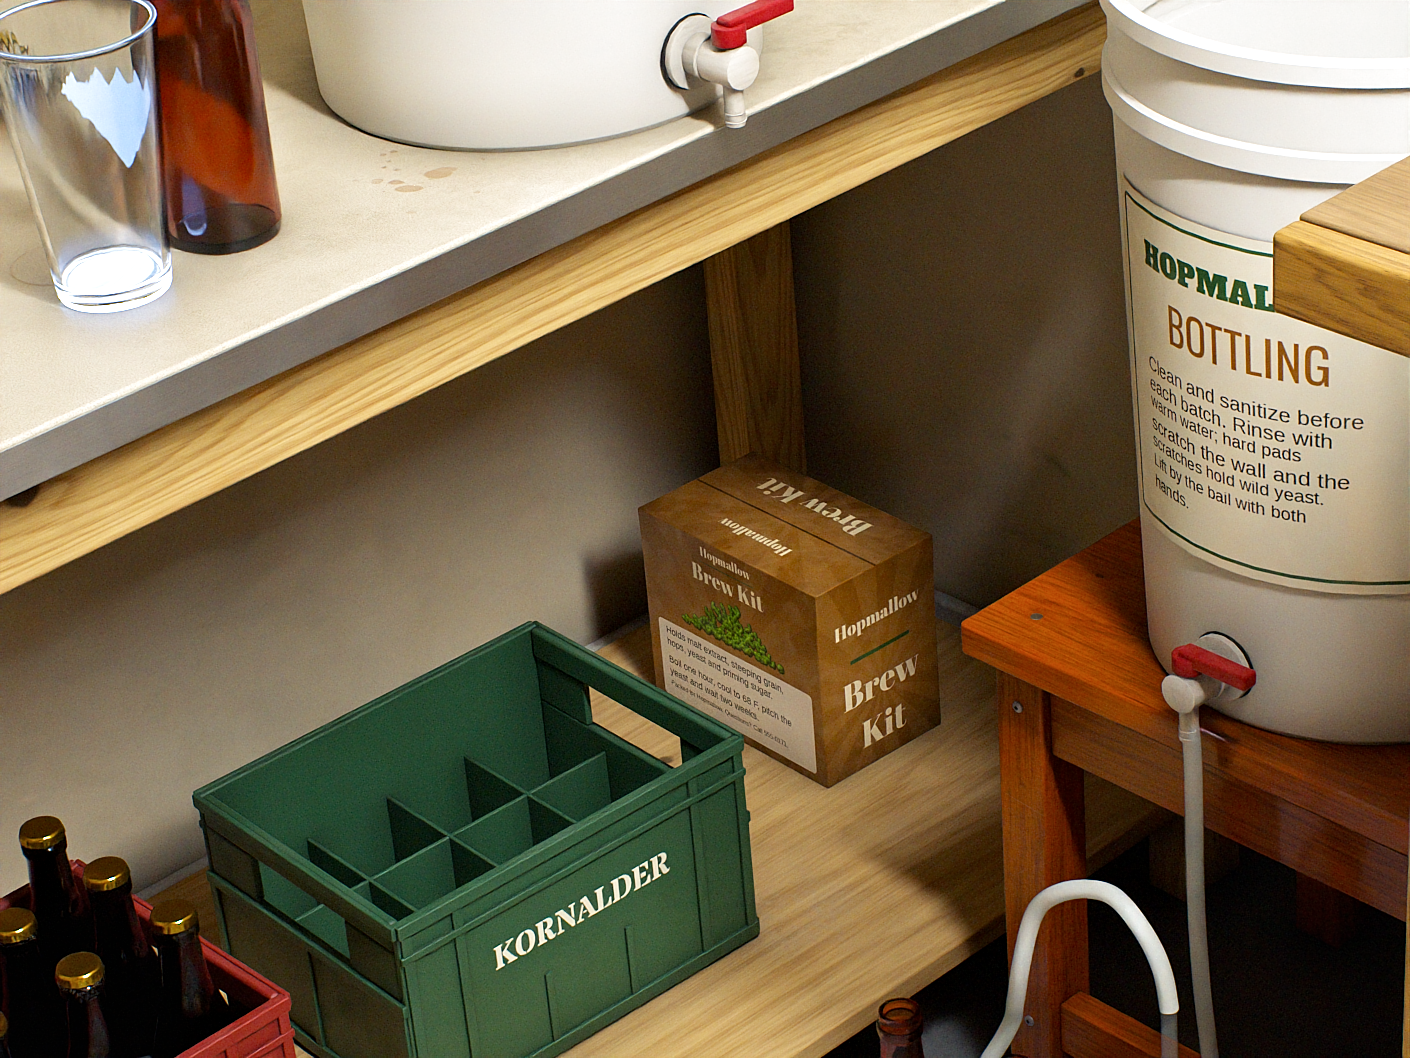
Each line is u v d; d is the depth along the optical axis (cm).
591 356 270.7
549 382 268.4
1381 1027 244.4
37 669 242.3
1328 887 250.4
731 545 256.3
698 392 280.7
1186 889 258.3
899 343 275.4
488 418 265.1
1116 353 257.2
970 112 212.5
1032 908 225.6
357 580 261.0
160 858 256.2
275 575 255.1
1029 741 218.8
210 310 176.5
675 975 237.1
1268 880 260.6
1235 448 193.5
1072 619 215.8
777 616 253.7
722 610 259.0
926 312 271.4
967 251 264.9
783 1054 230.6
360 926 221.3
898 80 201.7
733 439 277.5
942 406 274.6
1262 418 191.3
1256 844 207.7
